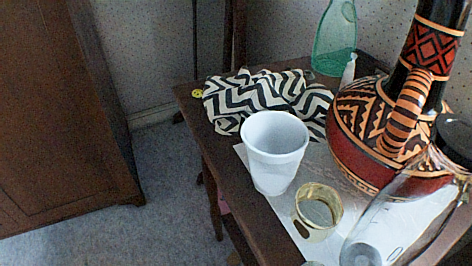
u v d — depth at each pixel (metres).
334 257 0.275
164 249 0.997
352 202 0.330
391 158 0.239
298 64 0.626
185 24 1.288
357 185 0.292
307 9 0.863
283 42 1.086
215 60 1.046
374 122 0.256
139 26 1.188
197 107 0.496
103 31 1.119
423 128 0.235
